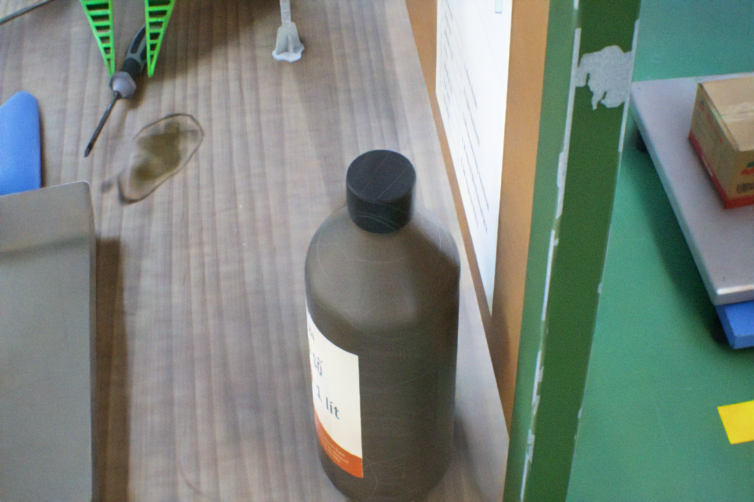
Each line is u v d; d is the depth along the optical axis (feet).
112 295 2.707
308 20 3.494
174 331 2.623
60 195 2.775
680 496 5.485
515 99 1.820
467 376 2.512
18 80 3.333
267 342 2.594
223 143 3.090
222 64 3.346
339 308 1.961
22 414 2.455
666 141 6.848
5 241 2.813
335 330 1.988
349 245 1.968
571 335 1.758
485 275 2.243
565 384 1.831
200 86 3.274
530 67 1.690
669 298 6.407
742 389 5.932
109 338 2.612
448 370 2.120
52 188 2.759
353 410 2.098
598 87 1.459
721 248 6.199
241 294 2.700
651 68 7.938
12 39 3.489
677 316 6.310
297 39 3.367
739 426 5.761
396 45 3.389
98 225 2.878
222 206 2.915
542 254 1.697
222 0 3.590
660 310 6.345
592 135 1.509
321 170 3.002
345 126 3.127
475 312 2.643
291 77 3.290
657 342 6.182
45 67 3.373
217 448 2.392
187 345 2.593
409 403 2.080
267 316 2.650
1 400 2.482
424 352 2.012
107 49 3.258
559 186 1.563
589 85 1.455
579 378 1.827
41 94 3.278
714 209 6.419
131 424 2.439
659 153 6.774
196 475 2.345
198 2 3.587
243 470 2.352
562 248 1.635
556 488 2.015
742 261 6.125
